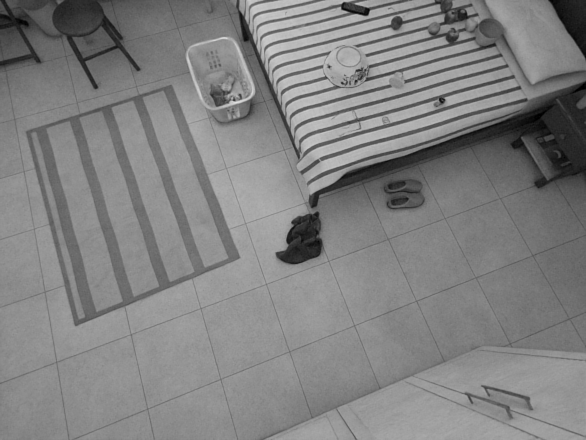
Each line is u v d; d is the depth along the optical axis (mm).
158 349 2288
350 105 2259
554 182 2722
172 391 2219
